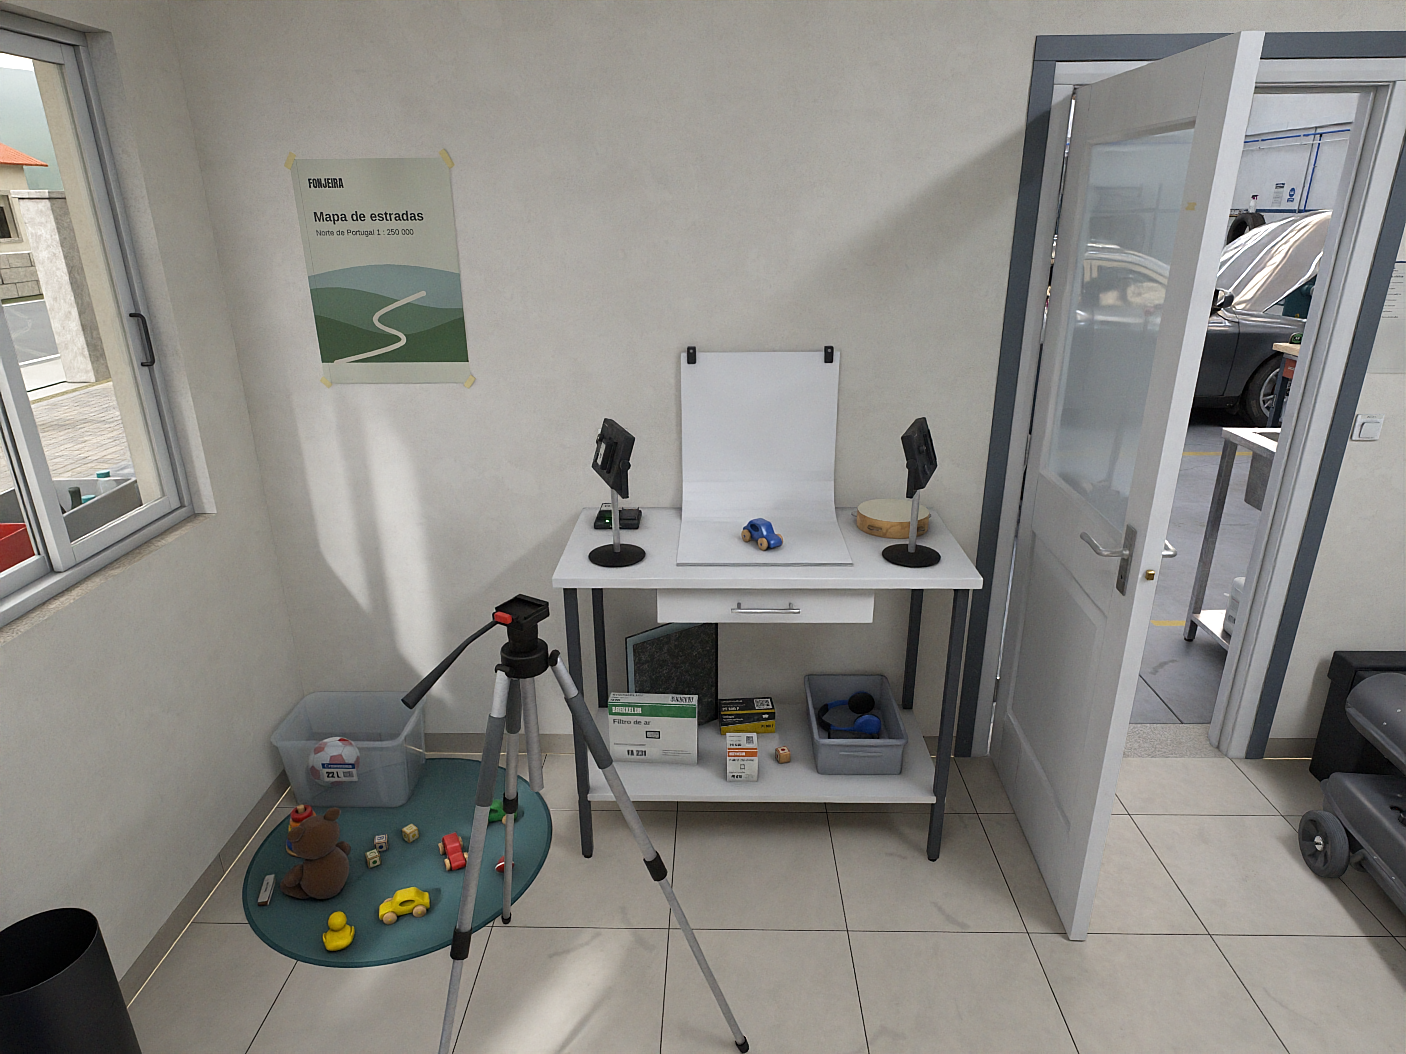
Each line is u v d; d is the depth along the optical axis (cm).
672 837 249.5
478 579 265.9
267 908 224.7
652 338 238.4
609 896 228.4
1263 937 213.7
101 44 193.4
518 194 226.0
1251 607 269.3
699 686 259.0
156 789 208.0
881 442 247.4
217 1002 198.8
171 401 222.4
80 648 183.2
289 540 262.7
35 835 171.1
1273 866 236.4
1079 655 209.6
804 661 273.4
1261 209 1205.3
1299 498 250.4
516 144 221.7
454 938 150.8
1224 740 283.6
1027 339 236.1
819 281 232.0
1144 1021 192.1
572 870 237.5
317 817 223.4
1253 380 665.6
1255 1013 193.7
